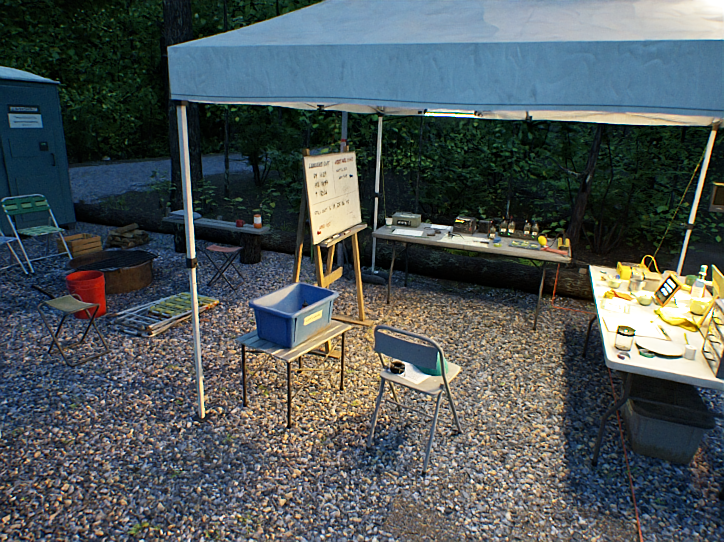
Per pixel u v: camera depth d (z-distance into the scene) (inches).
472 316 186.17
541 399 131.68
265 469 101.57
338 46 79.75
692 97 63.95
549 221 306.08
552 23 77.47
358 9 96.48
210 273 222.66
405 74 76.72
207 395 126.99
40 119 261.94
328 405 124.85
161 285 205.34
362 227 162.91
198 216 251.05
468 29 80.28
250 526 87.33
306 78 83.16
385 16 91.79
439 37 77.69
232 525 87.39
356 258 169.12
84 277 174.46
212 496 93.60
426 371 105.99
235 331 164.17
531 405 128.88
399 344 97.39
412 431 115.93
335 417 120.34
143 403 122.23
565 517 92.29
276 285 211.52
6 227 255.03
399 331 96.52
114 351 147.64
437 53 74.29
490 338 167.91
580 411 126.81
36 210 217.89
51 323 165.18
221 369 139.35
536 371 146.70
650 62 64.65
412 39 78.19
